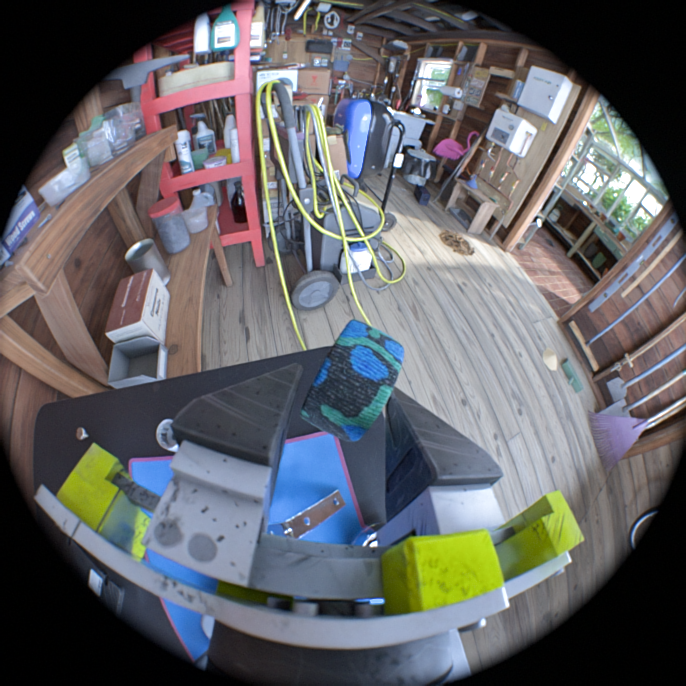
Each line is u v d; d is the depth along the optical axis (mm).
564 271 2163
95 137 192
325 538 173
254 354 1056
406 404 89
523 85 747
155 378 445
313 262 1198
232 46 289
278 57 1689
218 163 761
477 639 366
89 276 416
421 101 2048
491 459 58
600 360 1179
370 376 77
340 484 203
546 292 1751
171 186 714
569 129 728
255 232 1125
